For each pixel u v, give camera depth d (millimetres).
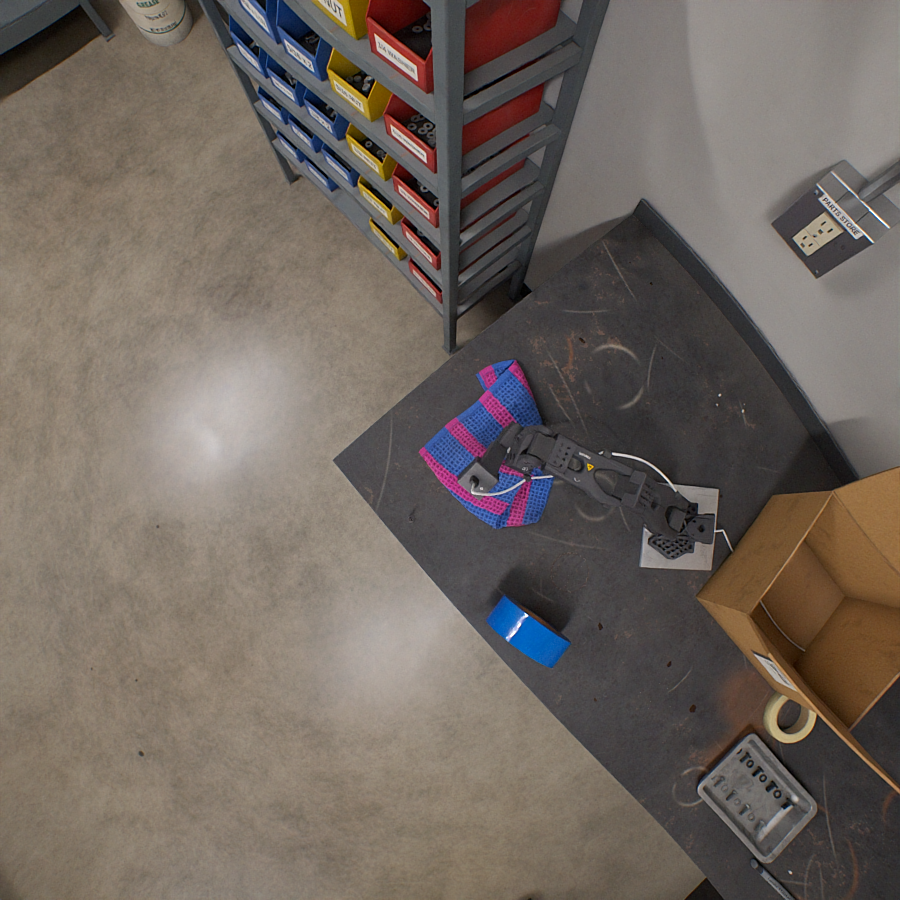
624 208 986
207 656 1730
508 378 890
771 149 578
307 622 1741
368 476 900
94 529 1774
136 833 1661
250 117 1930
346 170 1269
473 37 584
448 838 1658
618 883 1628
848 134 503
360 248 1857
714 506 880
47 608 1745
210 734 1701
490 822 1664
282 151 1585
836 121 504
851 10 457
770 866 822
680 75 607
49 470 1797
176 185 1903
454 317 1497
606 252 934
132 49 1978
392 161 1043
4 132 1943
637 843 1643
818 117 513
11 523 1778
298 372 1817
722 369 912
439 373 915
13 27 1838
